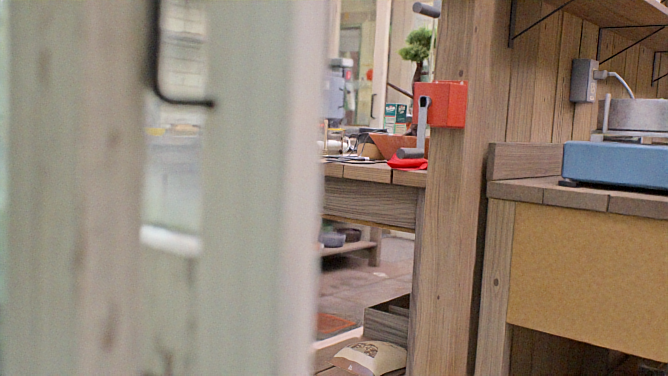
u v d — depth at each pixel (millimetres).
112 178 391
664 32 2003
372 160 1856
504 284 1450
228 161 421
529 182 1470
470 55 1373
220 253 430
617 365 2545
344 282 4011
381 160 1999
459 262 1429
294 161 392
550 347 1962
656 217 1239
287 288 400
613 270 1303
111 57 382
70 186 382
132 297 410
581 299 1346
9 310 439
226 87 419
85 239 381
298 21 382
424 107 1343
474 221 1462
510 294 1444
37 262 414
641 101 1351
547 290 1390
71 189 381
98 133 380
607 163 1361
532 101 1669
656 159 1302
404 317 2147
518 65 1584
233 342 426
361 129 2013
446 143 1418
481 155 1453
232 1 411
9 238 434
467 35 1375
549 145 1667
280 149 391
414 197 1670
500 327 1461
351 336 2240
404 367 1981
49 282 403
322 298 3626
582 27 1877
